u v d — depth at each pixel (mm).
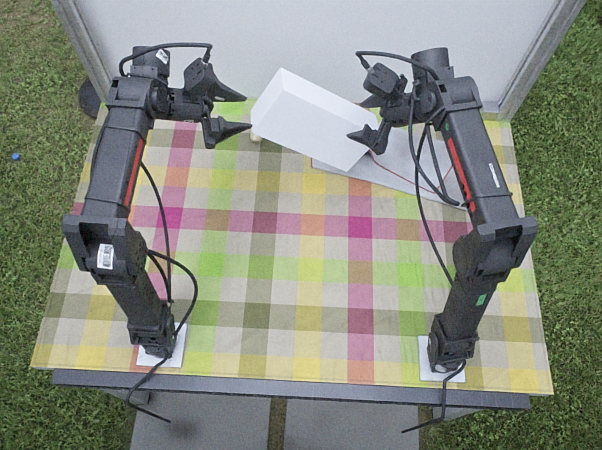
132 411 1730
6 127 2225
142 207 1219
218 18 1132
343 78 1284
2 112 2248
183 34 1179
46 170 2134
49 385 1762
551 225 2059
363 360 1071
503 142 1317
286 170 1270
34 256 1967
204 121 913
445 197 781
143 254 773
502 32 1128
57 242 1994
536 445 1703
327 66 1249
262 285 1139
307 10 1101
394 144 1305
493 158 745
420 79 859
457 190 1249
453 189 1250
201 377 1054
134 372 1060
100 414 1724
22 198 2075
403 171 1270
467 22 1108
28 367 1787
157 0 1096
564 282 1933
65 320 1098
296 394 1042
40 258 1964
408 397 1043
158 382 1048
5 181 2098
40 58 2393
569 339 1829
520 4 1060
